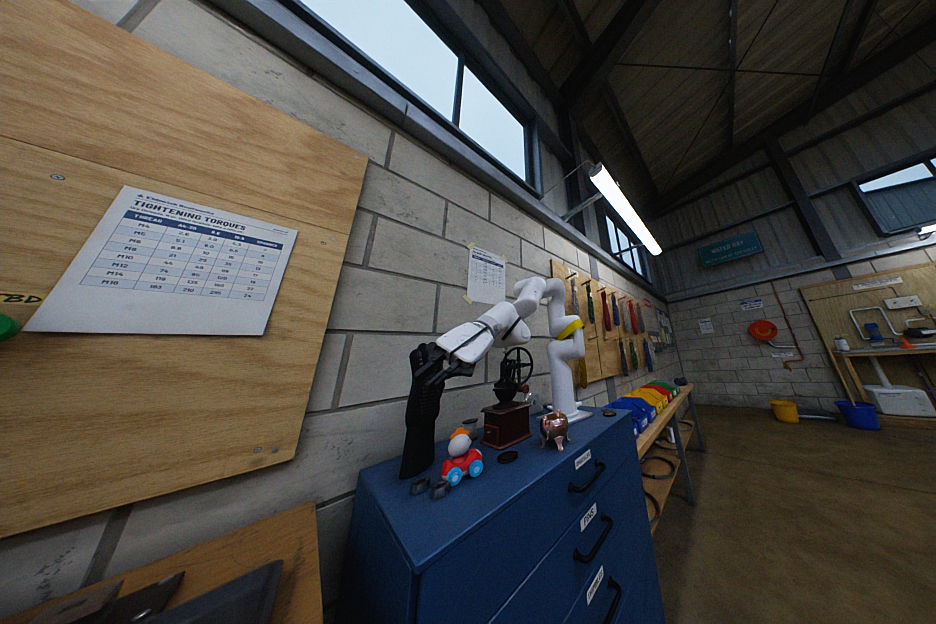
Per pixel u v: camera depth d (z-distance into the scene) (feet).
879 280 9.419
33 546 0.969
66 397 1.058
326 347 1.828
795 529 4.060
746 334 12.215
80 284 1.137
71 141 1.210
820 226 11.026
